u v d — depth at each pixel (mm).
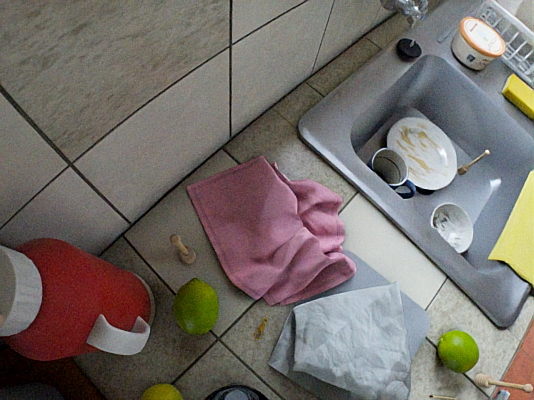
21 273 169
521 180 633
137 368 390
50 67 183
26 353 201
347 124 541
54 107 209
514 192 630
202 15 260
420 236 476
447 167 709
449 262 466
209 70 333
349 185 507
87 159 281
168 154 397
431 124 741
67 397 352
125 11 198
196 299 376
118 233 439
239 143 514
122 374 385
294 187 457
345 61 597
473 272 472
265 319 429
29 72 172
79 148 262
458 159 737
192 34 270
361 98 563
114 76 236
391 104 722
